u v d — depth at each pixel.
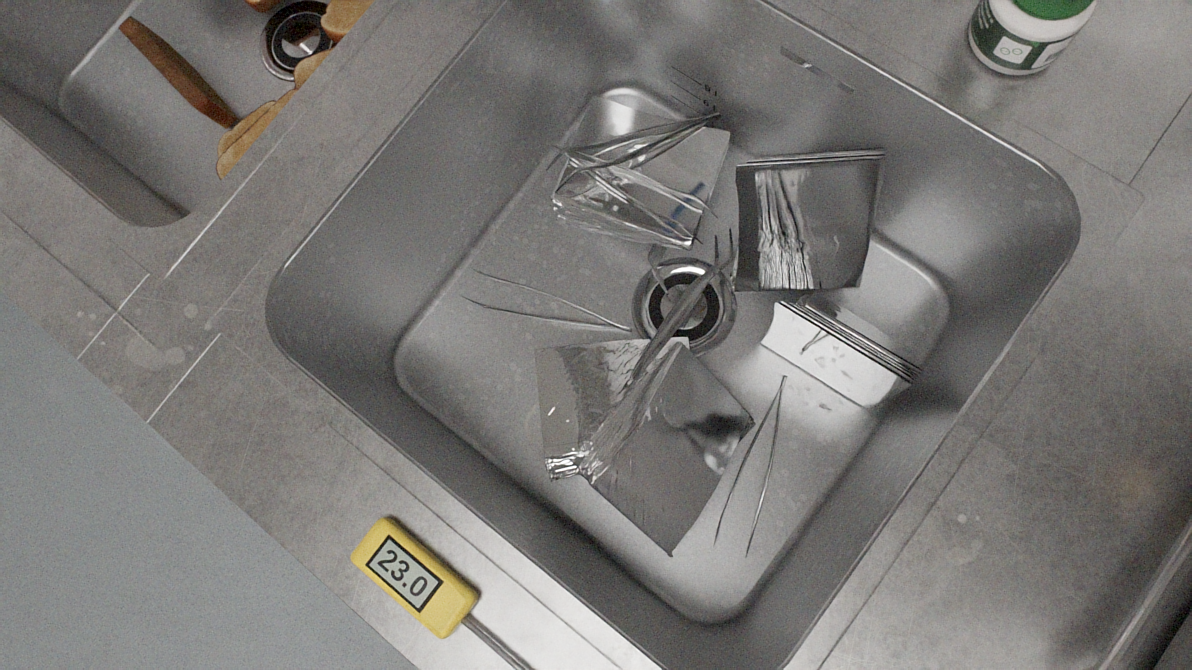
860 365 0.562
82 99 0.807
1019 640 0.423
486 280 0.715
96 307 0.528
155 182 0.776
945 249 0.627
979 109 0.487
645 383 0.613
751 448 0.647
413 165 0.570
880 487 0.502
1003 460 0.443
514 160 0.688
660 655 0.458
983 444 0.446
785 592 0.546
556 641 0.450
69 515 1.454
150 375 0.513
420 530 0.472
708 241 0.699
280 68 0.786
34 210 0.550
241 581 1.392
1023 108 0.485
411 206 0.599
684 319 0.652
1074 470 0.438
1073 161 0.473
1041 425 0.445
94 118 0.800
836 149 0.609
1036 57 0.466
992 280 0.581
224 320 0.514
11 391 1.522
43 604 1.424
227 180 0.536
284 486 0.487
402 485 0.478
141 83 0.802
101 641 1.397
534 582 0.457
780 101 0.605
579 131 0.676
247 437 0.497
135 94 0.800
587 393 0.632
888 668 0.427
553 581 0.456
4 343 1.546
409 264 0.647
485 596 0.459
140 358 0.516
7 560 1.449
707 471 0.607
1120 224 0.462
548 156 0.732
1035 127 0.482
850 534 0.491
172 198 0.769
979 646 0.424
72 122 0.800
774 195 0.587
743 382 0.669
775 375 0.667
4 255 0.545
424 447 0.540
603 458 0.581
